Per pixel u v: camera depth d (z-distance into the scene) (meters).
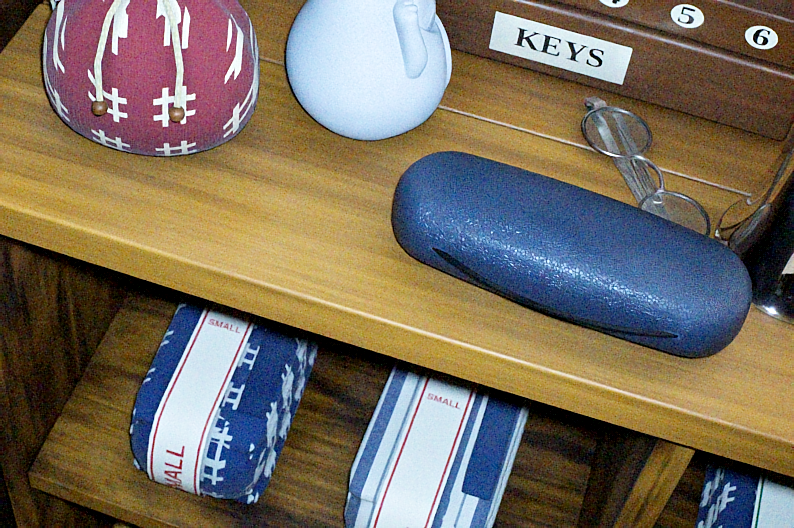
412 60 0.555
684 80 0.610
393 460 0.723
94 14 0.541
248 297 0.553
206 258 0.551
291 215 0.569
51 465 0.794
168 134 0.567
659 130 0.617
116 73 0.545
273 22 0.660
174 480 0.754
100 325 0.853
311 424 0.823
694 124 0.621
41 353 0.757
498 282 0.522
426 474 0.717
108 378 0.841
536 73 0.641
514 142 0.607
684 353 0.506
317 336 0.834
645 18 0.597
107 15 0.532
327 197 0.578
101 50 0.537
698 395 0.511
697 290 0.498
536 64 0.636
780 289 0.535
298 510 0.780
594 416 0.528
